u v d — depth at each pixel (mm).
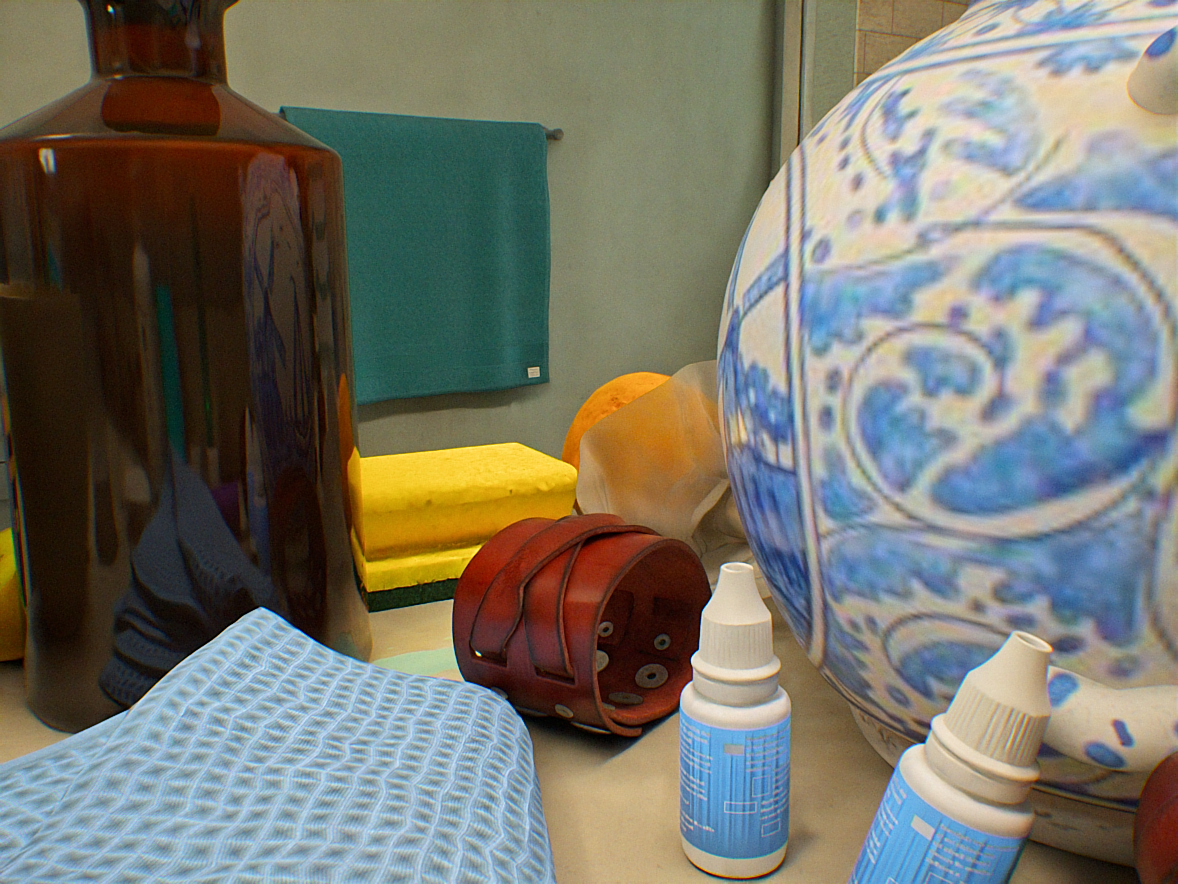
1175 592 188
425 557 411
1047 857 241
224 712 229
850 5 2032
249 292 290
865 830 251
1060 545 194
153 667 296
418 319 2526
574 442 472
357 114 2392
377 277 2457
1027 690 185
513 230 2651
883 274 212
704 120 3092
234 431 293
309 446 310
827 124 256
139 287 279
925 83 228
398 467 434
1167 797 182
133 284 278
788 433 236
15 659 354
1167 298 181
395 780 210
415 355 2537
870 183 222
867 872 198
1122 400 184
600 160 2897
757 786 227
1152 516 185
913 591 218
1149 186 185
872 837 200
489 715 261
